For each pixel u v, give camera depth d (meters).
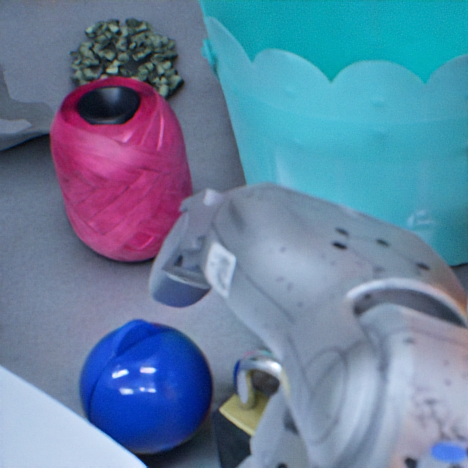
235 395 0.495
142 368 0.497
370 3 0.686
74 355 0.579
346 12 0.686
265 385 0.564
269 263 0.368
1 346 0.585
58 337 0.588
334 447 0.311
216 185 0.668
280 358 0.369
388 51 0.706
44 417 0.460
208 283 0.475
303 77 0.531
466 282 0.610
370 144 0.551
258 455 0.398
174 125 0.588
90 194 0.583
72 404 0.558
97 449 0.450
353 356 0.313
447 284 0.390
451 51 0.700
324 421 0.313
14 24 0.790
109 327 0.592
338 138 0.552
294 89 0.538
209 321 0.594
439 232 0.594
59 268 0.623
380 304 0.357
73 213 0.602
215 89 0.733
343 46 0.699
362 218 0.414
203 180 0.672
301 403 0.329
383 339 0.312
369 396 0.306
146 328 0.502
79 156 0.570
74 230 0.615
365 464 0.289
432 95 0.532
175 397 0.501
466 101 0.538
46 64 0.756
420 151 0.554
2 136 0.665
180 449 0.538
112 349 0.503
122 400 0.497
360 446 0.307
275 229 0.374
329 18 0.684
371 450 0.293
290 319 0.361
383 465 0.283
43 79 0.744
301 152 0.567
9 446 0.450
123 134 0.567
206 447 0.538
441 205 0.581
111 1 0.808
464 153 0.561
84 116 0.573
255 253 0.373
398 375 0.302
